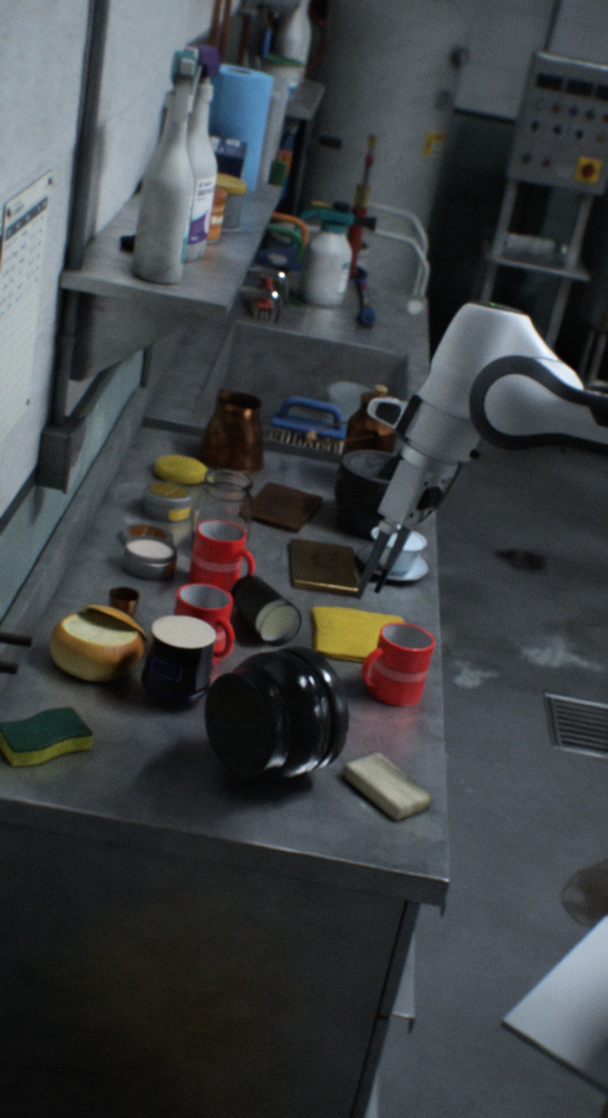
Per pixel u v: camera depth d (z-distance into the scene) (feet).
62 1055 6.121
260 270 10.176
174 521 8.126
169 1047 6.066
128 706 6.299
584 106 17.940
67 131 5.729
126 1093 6.187
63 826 5.593
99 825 5.580
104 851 5.670
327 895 5.689
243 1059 6.067
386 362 12.075
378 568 8.028
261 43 13.121
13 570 6.345
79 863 5.702
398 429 5.408
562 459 19.434
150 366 9.480
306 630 7.246
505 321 5.220
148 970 5.903
